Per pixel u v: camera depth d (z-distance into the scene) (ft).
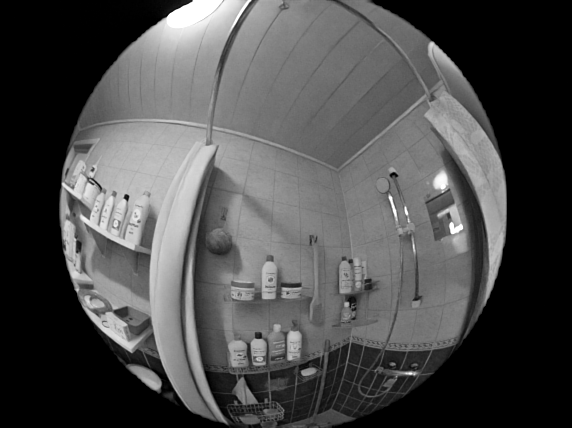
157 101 1.403
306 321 1.705
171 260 0.899
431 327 0.562
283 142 2.864
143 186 1.385
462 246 0.641
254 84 1.649
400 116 1.730
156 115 1.690
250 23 0.580
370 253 2.233
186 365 0.456
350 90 1.618
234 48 0.980
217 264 1.574
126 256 0.793
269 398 0.663
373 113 1.922
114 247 0.845
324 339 1.644
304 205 2.564
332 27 0.593
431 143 1.219
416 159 1.557
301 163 3.007
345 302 1.926
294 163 2.904
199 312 1.199
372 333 1.476
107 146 0.964
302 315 1.729
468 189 0.520
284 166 2.737
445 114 0.478
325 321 1.812
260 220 2.081
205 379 0.437
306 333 1.607
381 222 2.163
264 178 2.411
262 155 2.606
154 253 0.878
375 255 2.119
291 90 1.772
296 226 2.313
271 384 0.910
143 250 0.930
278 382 0.967
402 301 1.307
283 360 1.077
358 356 1.381
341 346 1.663
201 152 1.504
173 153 1.796
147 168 1.486
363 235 2.492
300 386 0.979
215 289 1.429
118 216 0.840
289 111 2.168
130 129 1.381
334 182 3.282
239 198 2.066
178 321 0.713
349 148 2.874
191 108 1.852
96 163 0.748
